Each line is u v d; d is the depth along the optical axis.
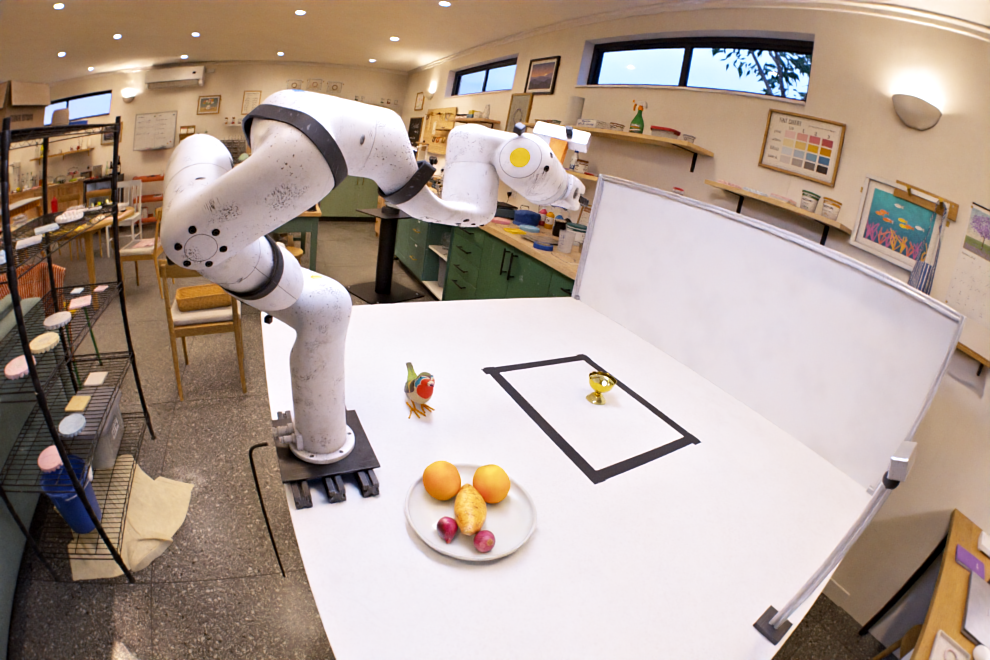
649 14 2.108
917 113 0.954
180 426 1.728
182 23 2.429
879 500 0.404
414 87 5.926
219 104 4.846
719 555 0.688
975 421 0.935
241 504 1.462
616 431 1.028
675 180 2.195
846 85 1.248
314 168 0.331
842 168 1.373
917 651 0.477
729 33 1.731
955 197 0.946
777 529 0.761
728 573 0.647
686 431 1.078
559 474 0.850
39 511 0.903
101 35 1.950
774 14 1.432
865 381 0.931
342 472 0.685
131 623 0.796
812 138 1.461
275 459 1.754
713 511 0.802
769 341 1.196
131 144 4.287
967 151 0.847
